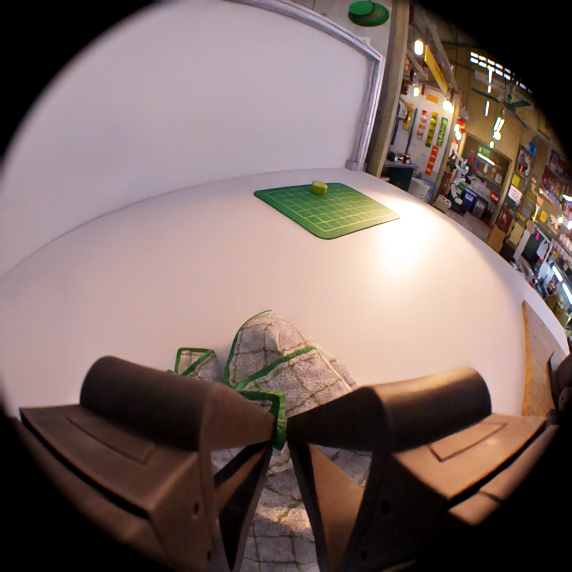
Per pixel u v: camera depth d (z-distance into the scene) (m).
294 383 0.139
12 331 0.119
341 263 0.321
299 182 0.572
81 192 0.286
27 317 0.148
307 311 0.247
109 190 0.336
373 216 0.469
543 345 0.212
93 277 0.231
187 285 0.250
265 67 0.369
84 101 0.166
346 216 0.441
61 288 0.203
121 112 0.249
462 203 3.979
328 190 0.548
